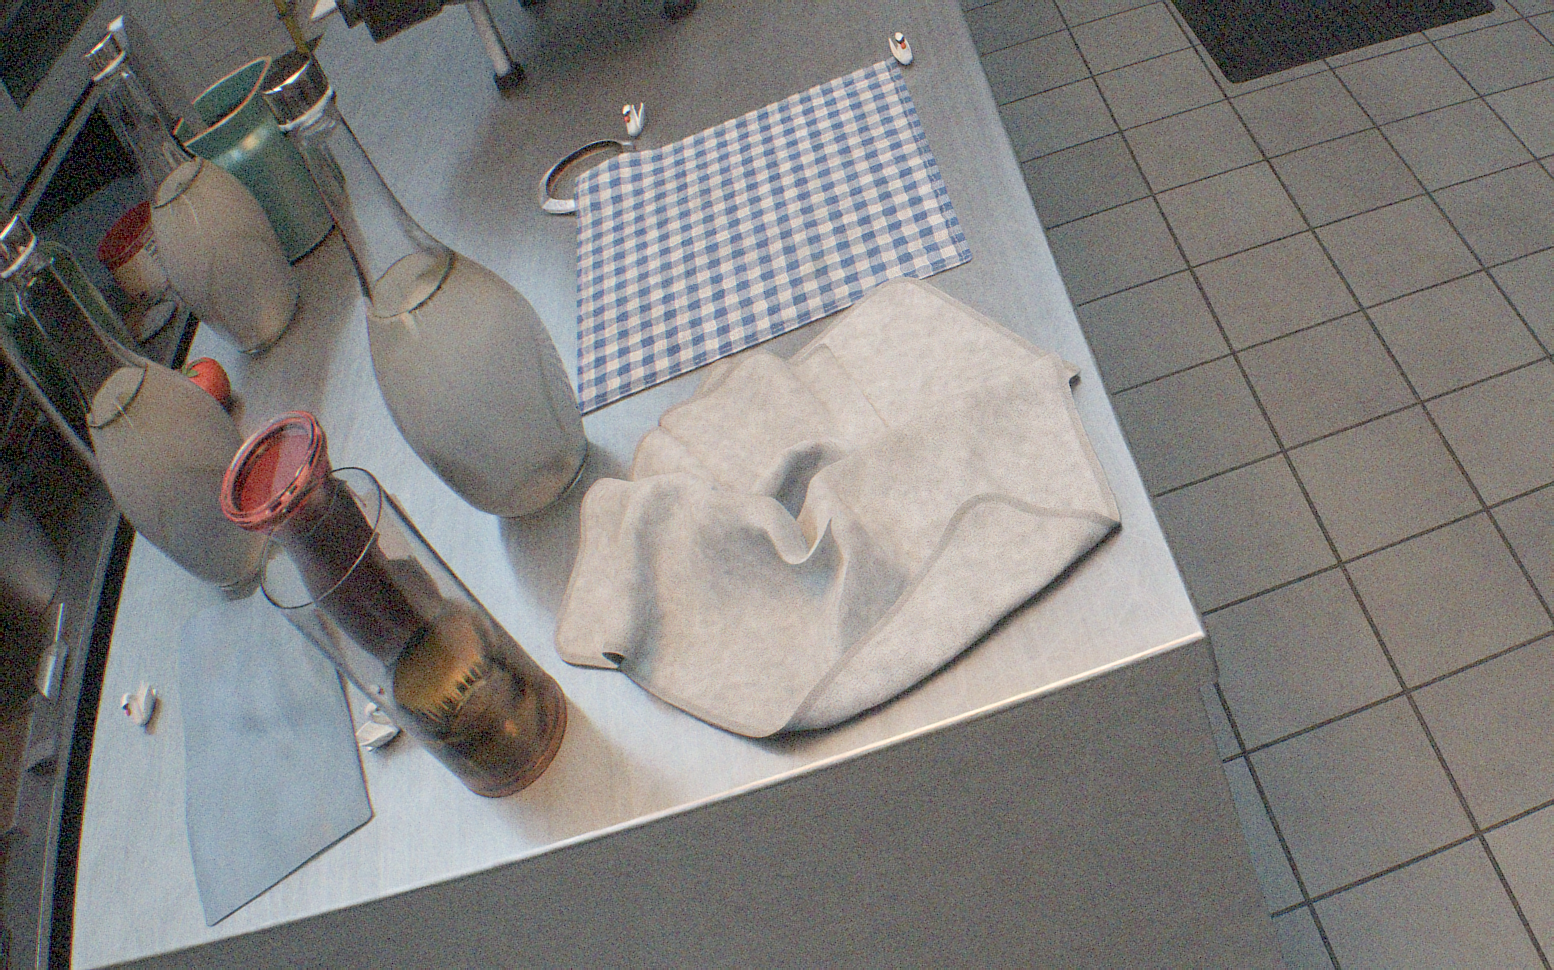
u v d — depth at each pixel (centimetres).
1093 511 57.7
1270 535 167.1
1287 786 143.8
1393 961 128.8
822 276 70.5
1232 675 154.1
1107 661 52.8
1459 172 210.9
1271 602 160.5
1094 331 194.7
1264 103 228.6
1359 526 166.7
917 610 54.5
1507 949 128.2
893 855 58.4
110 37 55.8
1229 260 202.0
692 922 57.1
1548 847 135.4
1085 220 212.0
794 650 54.0
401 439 66.2
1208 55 240.8
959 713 51.7
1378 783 143.0
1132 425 181.7
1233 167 217.2
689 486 55.0
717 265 72.4
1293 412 180.4
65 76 159.4
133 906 45.2
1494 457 171.8
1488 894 132.7
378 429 67.0
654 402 65.6
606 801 49.7
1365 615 157.9
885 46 86.6
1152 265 203.0
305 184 79.1
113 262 199.4
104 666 167.0
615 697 53.3
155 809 49.3
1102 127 228.8
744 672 53.6
